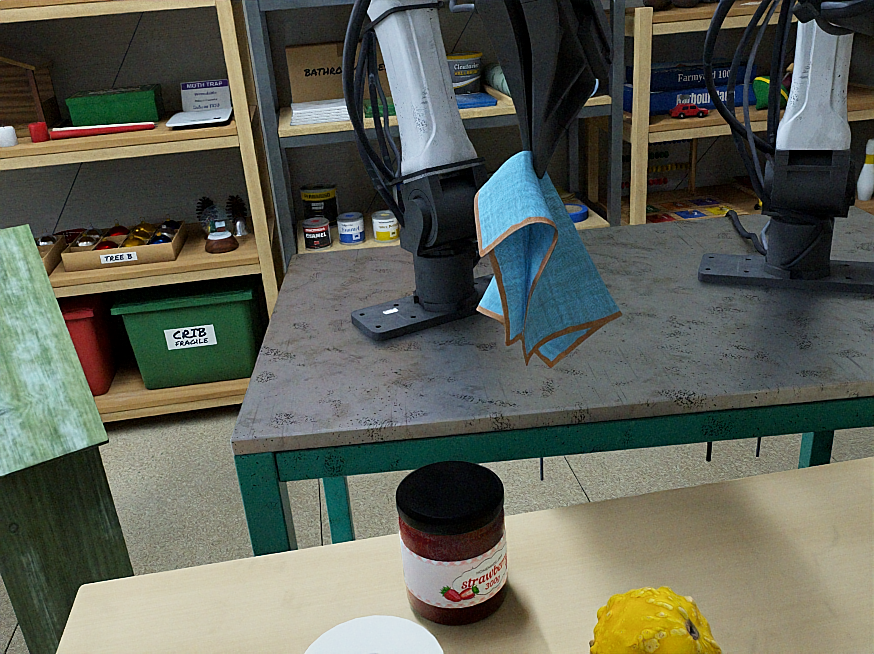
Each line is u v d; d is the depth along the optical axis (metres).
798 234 0.837
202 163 2.391
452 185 0.790
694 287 0.879
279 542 0.698
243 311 2.188
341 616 0.505
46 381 1.250
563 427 0.671
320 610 0.511
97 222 2.409
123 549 1.352
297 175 2.450
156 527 1.842
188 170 2.393
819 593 0.494
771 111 0.841
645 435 0.679
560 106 0.559
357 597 0.519
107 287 2.057
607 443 0.679
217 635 0.497
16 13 1.787
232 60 1.893
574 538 0.557
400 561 0.548
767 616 0.480
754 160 0.831
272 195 2.461
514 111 2.068
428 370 0.742
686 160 2.634
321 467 0.672
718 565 0.522
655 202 2.478
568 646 0.470
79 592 0.543
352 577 0.537
